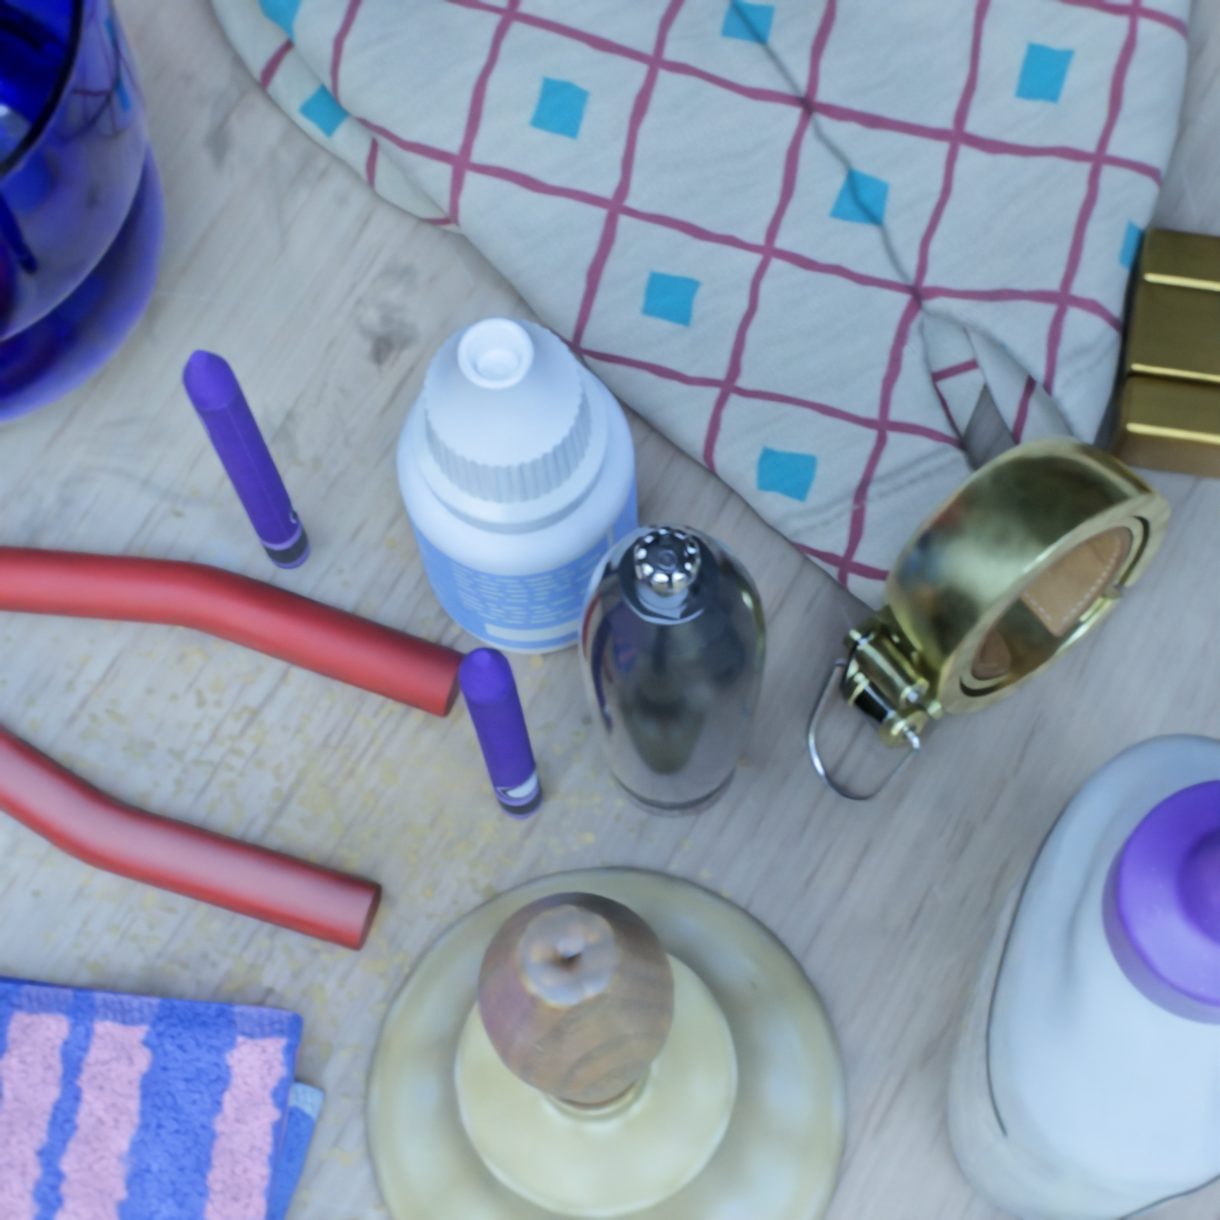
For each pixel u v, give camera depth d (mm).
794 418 521
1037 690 521
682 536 398
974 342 532
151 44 558
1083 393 517
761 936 505
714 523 531
